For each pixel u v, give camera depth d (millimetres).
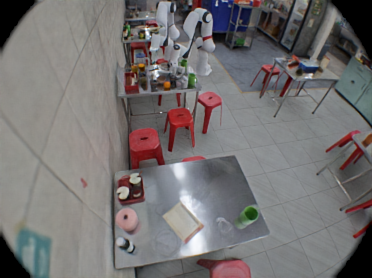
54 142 511
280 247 1596
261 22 5559
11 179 311
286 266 1484
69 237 502
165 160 2184
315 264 1479
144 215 1039
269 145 2427
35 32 427
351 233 1650
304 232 1687
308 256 1533
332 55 5047
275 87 3224
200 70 2057
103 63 1329
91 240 664
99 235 762
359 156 2162
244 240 972
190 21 1540
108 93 1408
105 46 1459
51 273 364
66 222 504
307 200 1919
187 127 2494
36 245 341
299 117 2861
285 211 1834
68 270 447
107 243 849
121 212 944
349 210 1774
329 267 1443
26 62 392
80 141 722
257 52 4478
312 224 1740
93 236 693
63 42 626
